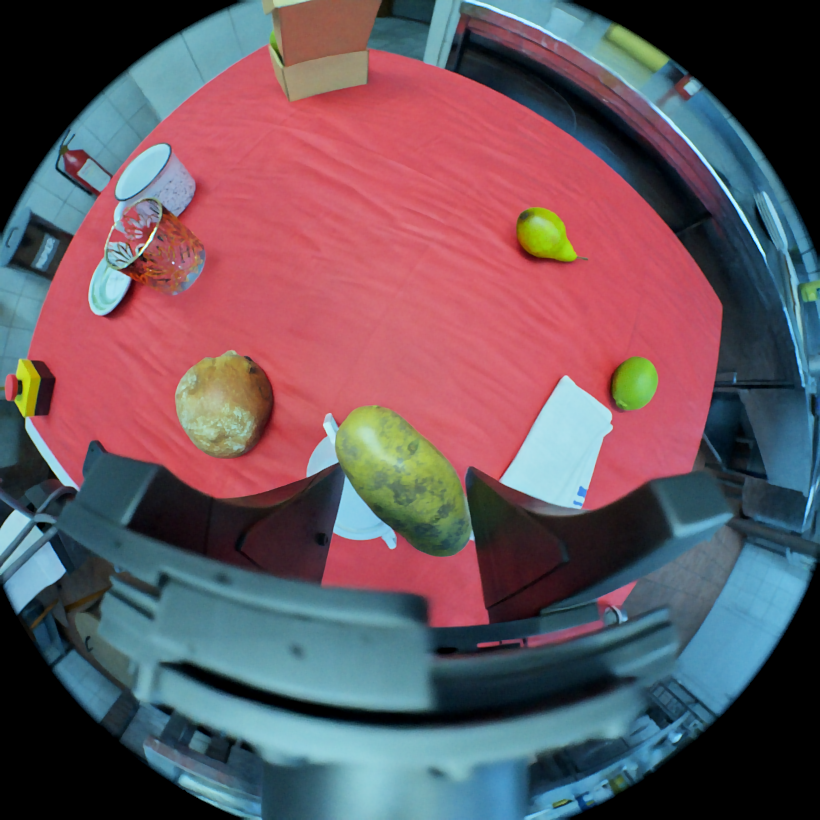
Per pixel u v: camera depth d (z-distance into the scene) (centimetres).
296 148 25.1
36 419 20.9
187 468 25.5
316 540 10.0
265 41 48.8
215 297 25.2
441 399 28.4
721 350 56.3
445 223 27.7
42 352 20.7
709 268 39.8
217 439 20.9
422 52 94.2
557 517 5.7
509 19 14.9
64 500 13.0
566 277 29.7
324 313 26.8
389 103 26.0
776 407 46.0
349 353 27.2
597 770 29.4
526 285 29.1
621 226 30.8
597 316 30.4
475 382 28.8
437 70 26.3
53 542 9.9
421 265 27.6
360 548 28.1
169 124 21.3
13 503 6.7
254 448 26.5
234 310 25.6
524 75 28.3
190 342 25.1
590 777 27.7
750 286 31.9
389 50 91.6
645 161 31.5
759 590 106.5
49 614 58.2
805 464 39.5
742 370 53.1
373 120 25.9
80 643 78.4
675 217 38.0
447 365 28.4
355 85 24.9
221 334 25.5
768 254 22.9
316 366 26.9
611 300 30.7
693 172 24.0
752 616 96.7
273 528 6.6
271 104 23.8
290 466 27.0
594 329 30.4
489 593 9.4
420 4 69.6
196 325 25.1
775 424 50.5
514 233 28.7
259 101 23.4
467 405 28.8
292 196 25.6
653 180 34.3
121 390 23.9
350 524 22.0
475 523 12.1
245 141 24.0
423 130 26.8
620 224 30.8
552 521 5.9
